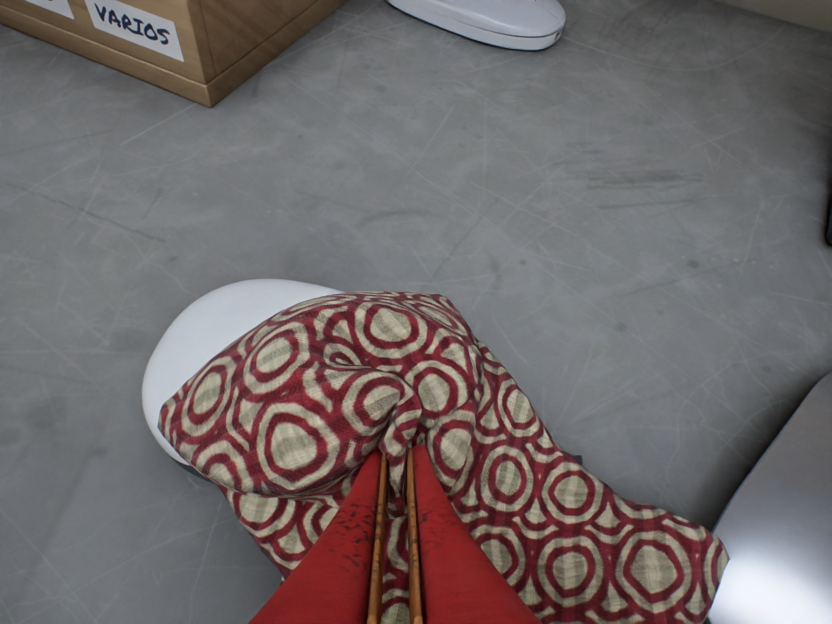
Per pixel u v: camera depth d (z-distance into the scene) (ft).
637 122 1.010
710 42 1.181
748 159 0.971
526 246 0.824
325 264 0.780
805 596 0.516
